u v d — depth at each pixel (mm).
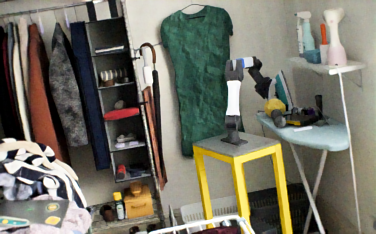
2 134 3036
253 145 2944
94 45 3478
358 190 3023
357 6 2620
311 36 3077
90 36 3464
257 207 3953
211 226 3303
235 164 2829
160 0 3620
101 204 3786
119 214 3391
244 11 3706
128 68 3532
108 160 3201
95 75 3286
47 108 3033
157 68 3699
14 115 3069
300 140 2788
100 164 3201
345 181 3194
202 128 3733
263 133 3880
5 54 3082
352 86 2846
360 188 2990
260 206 3954
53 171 2519
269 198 3922
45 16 3545
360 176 2959
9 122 3044
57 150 3099
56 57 3069
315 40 3262
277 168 2965
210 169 3878
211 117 3724
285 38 3776
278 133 3026
